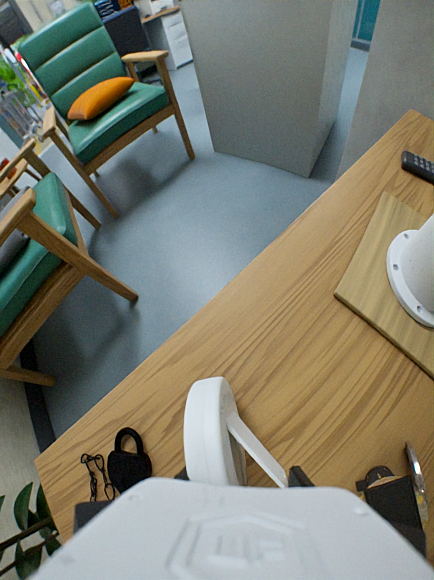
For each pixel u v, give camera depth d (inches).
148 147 55.12
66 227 21.19
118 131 32.05
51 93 32.02
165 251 37.75
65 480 7.66
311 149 31.84
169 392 8.69
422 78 10.88
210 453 4.07
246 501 2.24
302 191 36.58
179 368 9.03
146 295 35.06
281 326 8.79
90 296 38.01
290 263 9.79
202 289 33.20
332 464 6.17
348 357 7.60
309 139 30.49
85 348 33.78
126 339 32.71
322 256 9.56
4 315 19.66
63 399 30.76
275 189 38.04
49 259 20.95
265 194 38.02
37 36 23.44
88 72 33.76
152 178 47.82
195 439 4.33
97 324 35.12
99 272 26.12
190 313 32.09
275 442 7.04
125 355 31.66
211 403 4.99
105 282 27.98
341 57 25.49
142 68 93.28
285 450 6.83
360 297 8.06
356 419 6.60
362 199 10.28
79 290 39.39
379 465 5.35
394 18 9.30
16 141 67.72
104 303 36.52
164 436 7.96
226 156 45.04
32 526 10.03
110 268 39.45
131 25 50.99
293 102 26.65
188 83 73.37
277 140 34.63
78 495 7.27
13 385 26.95
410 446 4.76
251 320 9.18
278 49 20.86
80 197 53.96
